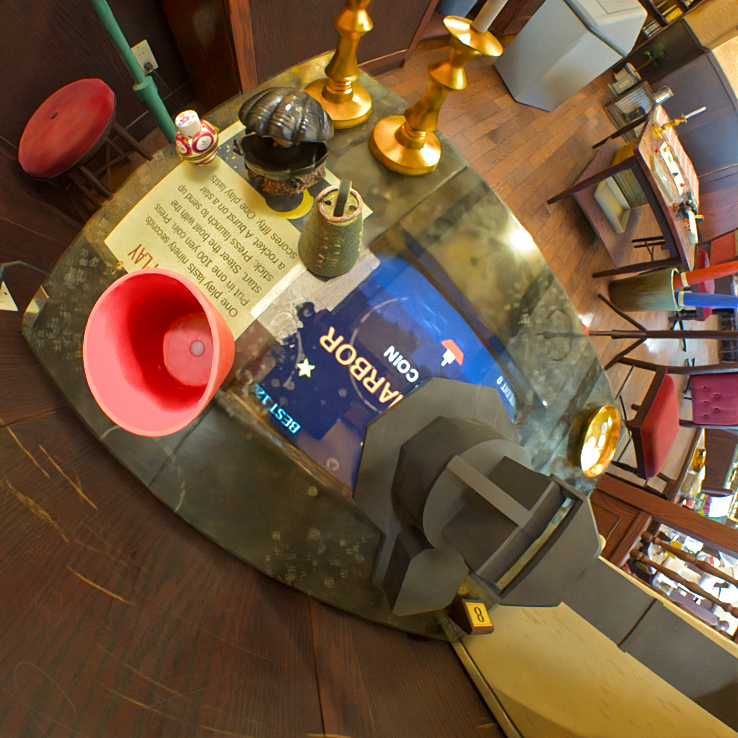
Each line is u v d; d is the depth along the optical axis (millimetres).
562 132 1122
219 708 87
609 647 175
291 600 258
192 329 216
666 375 946
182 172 209
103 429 206
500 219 301
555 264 1111
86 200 607
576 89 834
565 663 199
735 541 275
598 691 134
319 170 222
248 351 243
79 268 187
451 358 334
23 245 231
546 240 1090
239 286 237
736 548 261
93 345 126
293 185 221
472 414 288
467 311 316
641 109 1056
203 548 233
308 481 265
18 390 140
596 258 1202
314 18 388
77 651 55
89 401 201
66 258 180
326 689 155
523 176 1044
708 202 1179
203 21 285
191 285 138
